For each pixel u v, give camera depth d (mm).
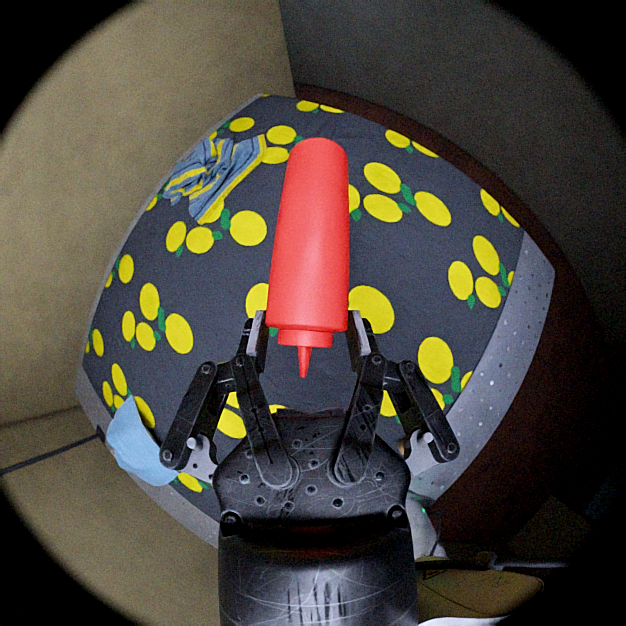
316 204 119
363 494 55
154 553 255
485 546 804
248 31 233
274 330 407
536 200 1033
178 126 421
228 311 417
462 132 1112
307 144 130
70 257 346
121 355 438
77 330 476
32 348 259
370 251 404
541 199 972
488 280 377
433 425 74
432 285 389
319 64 1133
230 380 96
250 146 449
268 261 419
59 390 413
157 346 427
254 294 416
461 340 374
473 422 355
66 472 242
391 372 102
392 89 1118
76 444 293
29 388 238
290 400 394
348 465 58
